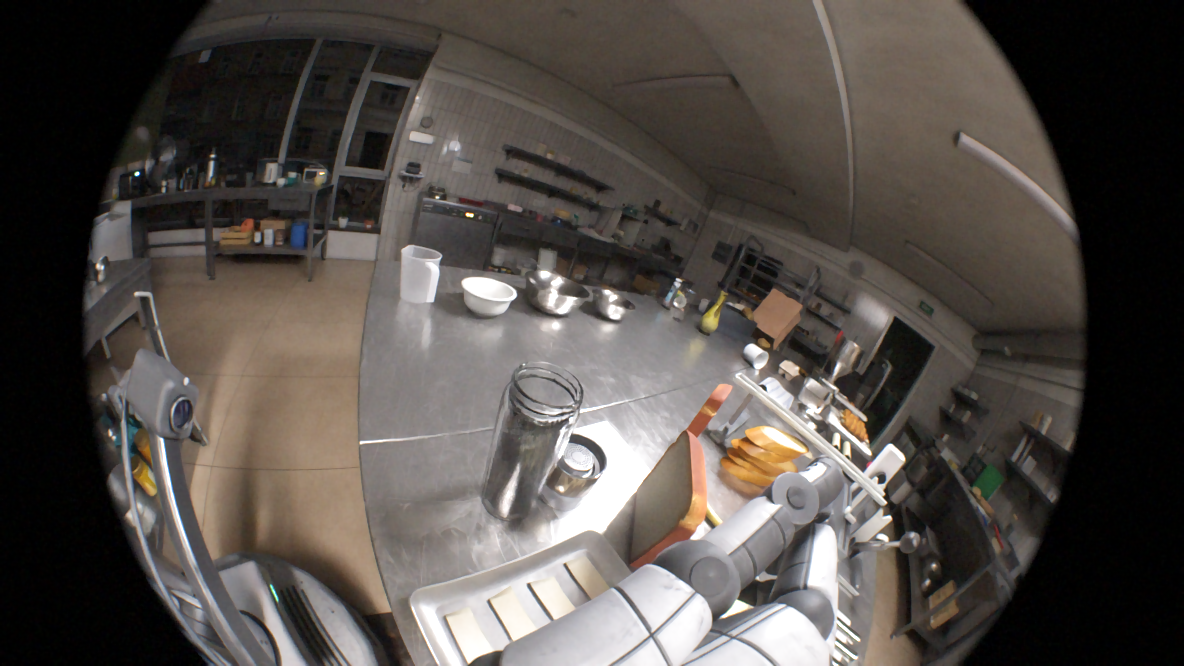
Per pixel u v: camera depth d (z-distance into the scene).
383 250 2.567
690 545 0.067
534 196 3.295
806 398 0.922
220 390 0.588
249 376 0.785
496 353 0.538
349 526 0.623
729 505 0.365
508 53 2.039
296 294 1.528
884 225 1.929
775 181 3.026
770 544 0.061
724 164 3.473
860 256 3.107
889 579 0.698
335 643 0.179
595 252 3.461
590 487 0.274
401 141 2.063
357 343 1.475
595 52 1.765
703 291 5.582
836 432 0.762
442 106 2.081
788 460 0.401
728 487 0.404
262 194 1.094
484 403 0.406
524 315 0.743
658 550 0.221
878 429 3.442
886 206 1.599
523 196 3.215
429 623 0.121
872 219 2.048
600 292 1.011
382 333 0.442
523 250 3.638
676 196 4.639
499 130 2.578
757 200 4.301
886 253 2.464
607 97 2.762
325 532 0.543
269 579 0.164
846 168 1.436
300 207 1.409
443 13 1.208
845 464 0.348
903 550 0.130
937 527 0.810
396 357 0.407
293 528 0.466
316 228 1.999
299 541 0.445
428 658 0.094
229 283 1.104
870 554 0.259
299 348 1.161
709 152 3.302
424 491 0.243
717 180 4.420
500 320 0.668
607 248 3.533
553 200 3.470
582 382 0.559
